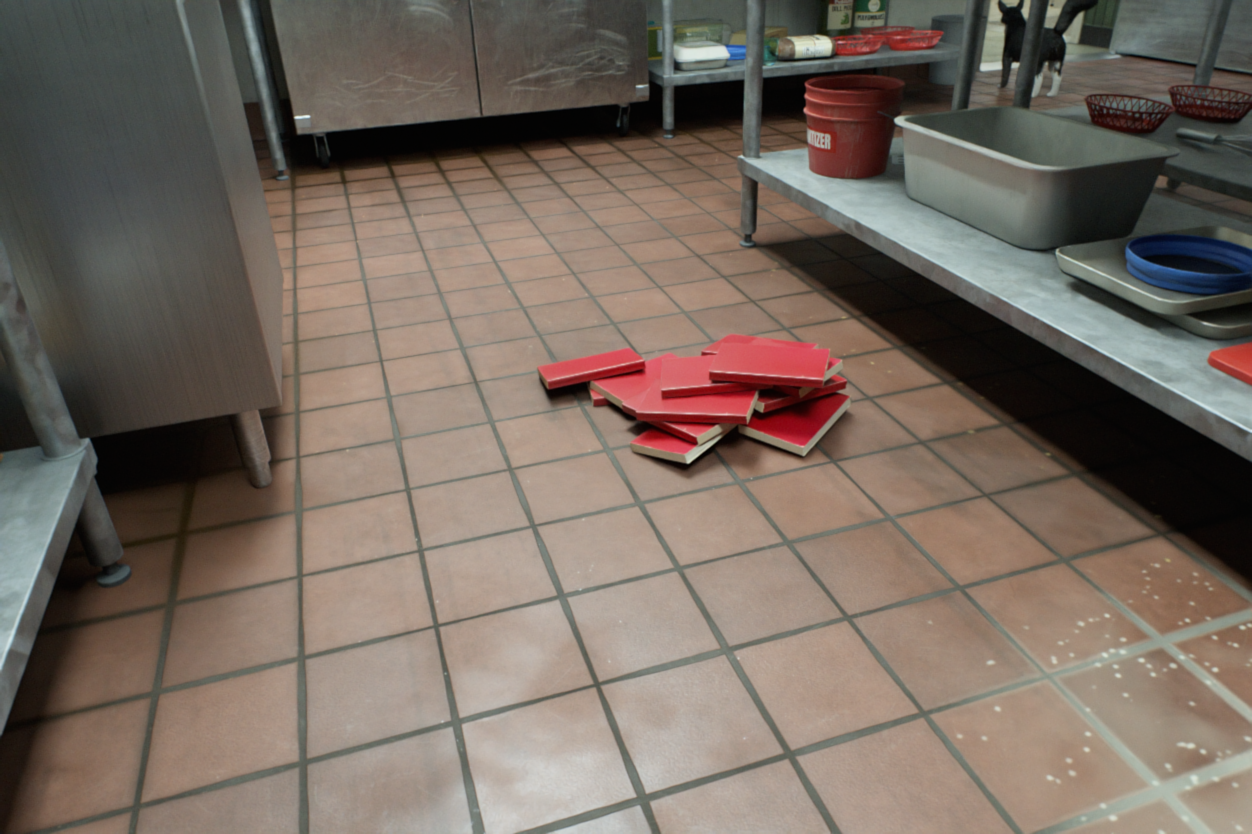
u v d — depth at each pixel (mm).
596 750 933
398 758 932
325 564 1214
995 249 1557
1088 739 925
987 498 1297
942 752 917
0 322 997
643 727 957
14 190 1063
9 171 1053
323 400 1624
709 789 888
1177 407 1106
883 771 899
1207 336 1220
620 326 1866
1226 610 1082
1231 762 895
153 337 1190
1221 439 1055
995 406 1528
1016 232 1548
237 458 1459
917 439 1443
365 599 1150
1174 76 4084
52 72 1021
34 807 894
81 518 1131
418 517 1301
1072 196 1489
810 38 3405
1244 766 891
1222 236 1465
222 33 1465
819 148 1972
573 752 932
